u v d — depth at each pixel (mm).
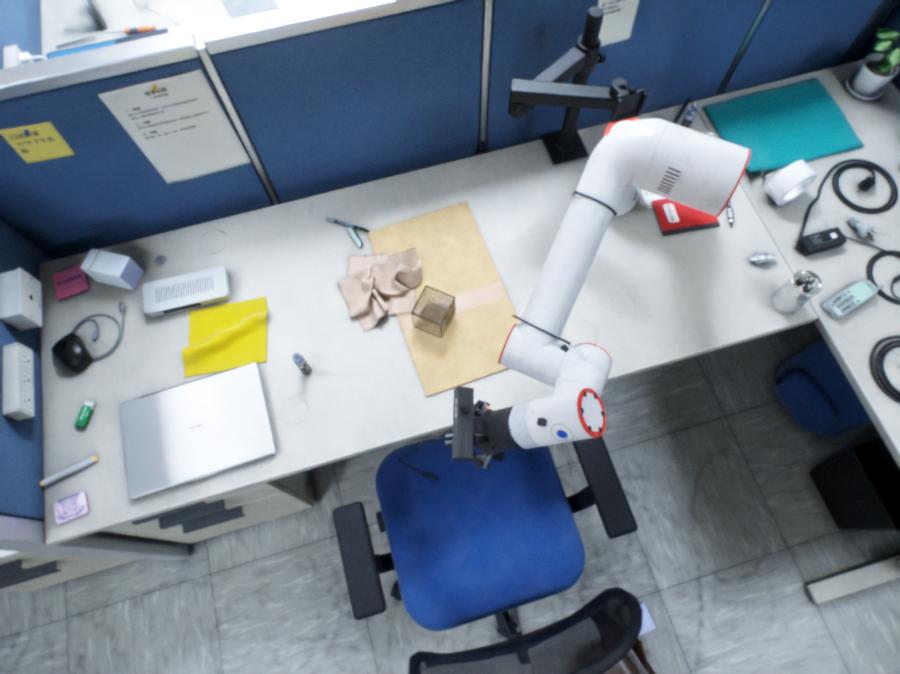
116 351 1410
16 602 1880
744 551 1909
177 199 1534
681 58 1604
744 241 1503
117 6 1865
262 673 1794
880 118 1650
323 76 1322
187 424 1320
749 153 952
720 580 1877
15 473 1218
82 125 1257
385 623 1842
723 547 1914
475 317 1427
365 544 1315
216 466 1283
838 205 1541
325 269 1489
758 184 1570
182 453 1295
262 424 1318
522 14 1326
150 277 1487
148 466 1285
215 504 1477
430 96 1466
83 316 1447
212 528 1769
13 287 1328
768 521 1943
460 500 1542
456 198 1566
